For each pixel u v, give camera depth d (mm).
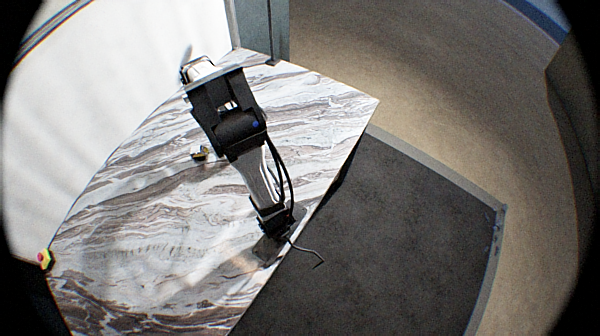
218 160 732
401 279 1224
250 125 318
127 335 389
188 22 767
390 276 1239
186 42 823
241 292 516
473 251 1283
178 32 757
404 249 1331
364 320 1094
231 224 618
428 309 1095
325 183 695
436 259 1279
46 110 373
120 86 642
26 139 319
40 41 248
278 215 495
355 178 1615
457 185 1589
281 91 919
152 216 613
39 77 300
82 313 379
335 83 957
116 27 494
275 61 1025
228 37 1036
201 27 845
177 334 429
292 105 874
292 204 450
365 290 1198
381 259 1302
